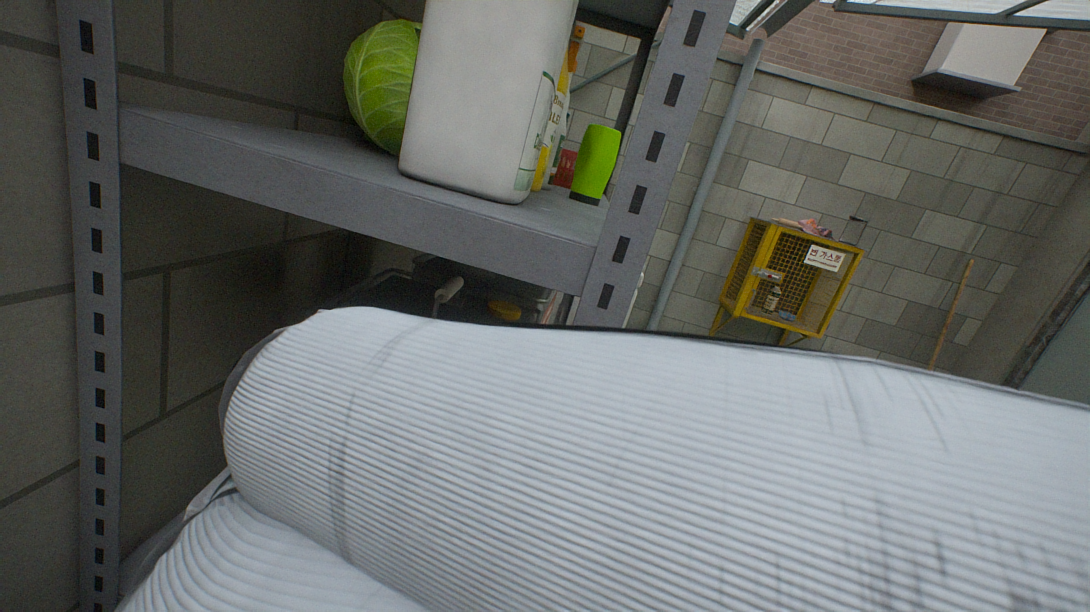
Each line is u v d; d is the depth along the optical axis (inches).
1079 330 123.14
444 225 14.50
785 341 131.03
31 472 17.34
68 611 20.88
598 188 32.30
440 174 17.53
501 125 16.96
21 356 15.82
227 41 19.87
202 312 22.87
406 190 14.58
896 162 115.58
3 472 16.46
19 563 18.06
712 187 121.18
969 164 114.35
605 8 53.48
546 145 27.80
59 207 15.55
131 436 21.01
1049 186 114.30
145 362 20.51
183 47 18.07
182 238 20.46
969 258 120.42
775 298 119.82
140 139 14.62
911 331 127.02
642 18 53.27
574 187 32.58
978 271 121.12
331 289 35.09
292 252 28.76
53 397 17.21
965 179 115.34
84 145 14.75
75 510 19.54
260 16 21.18
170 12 17.25
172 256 20.23
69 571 20.24
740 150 118.03
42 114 14.44
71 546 19.92
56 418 17.56
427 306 24.20
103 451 18.18
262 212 25.00
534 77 16.65
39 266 15.50
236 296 24.92
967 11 106.61
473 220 14.37
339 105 29.11
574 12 19.01
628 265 14.22
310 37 24.75
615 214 13.83
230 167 14.61
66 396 17.65
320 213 14.76
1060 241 112.19
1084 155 111.93
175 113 16.89
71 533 19.72
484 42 16.13
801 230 116.45
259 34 21.40
